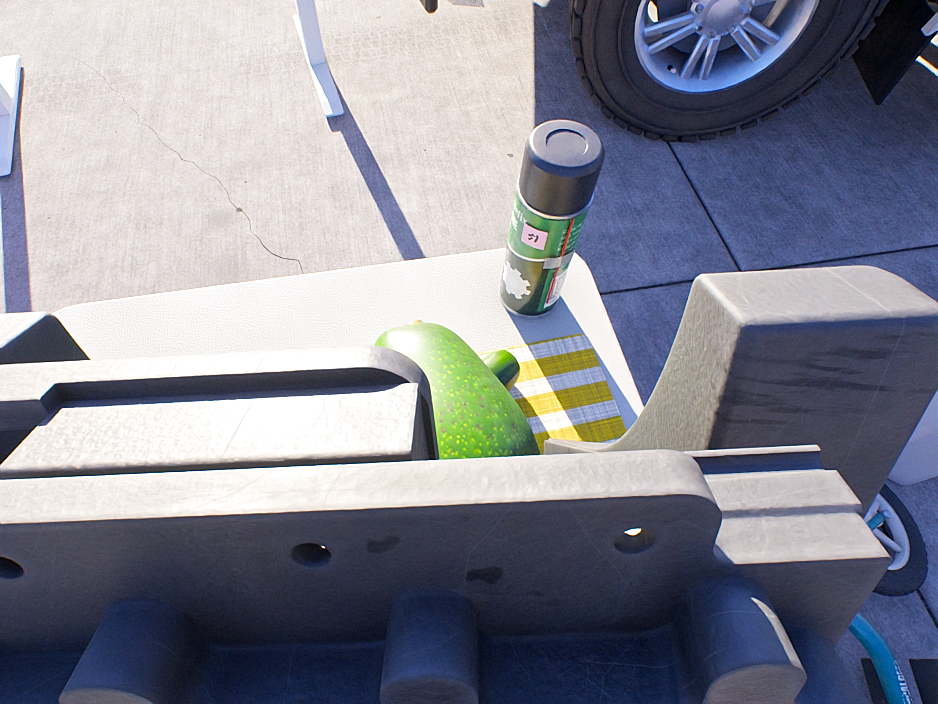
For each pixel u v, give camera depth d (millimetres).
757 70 1611
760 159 1824
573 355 552
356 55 2003
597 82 1653
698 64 1692
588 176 409
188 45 1988
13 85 1788
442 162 1743
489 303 580
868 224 1697
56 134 1726
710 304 51
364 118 1831
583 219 460
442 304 577
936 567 1186
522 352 551
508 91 1939
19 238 1514
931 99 2042
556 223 446
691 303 55
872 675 1059
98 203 1591
